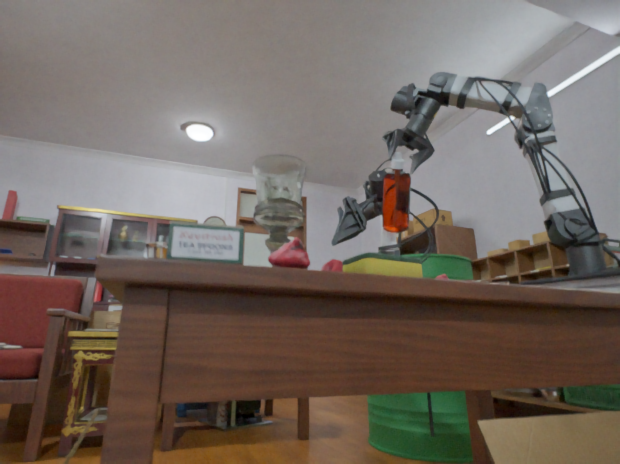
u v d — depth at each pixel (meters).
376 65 3.196
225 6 2.641
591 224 0.774
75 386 1.667
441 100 1.014
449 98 0.990
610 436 0.457
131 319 0.374
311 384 0.424
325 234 5.483
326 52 3.056
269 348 0.420
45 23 2.791
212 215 4.990
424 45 2.979
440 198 4.057
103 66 3.225
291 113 3.873
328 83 3.421
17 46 3.012
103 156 4.702
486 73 3.285
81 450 1.670
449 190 3.937
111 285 0.386
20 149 4.424
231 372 0.399
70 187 4.494
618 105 2.490
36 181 4.387
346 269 0.518
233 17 2.730
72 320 1.949
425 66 3.205
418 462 1.545
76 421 1.703
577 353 0.572
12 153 4.383
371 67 3.220
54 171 4.483
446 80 0.971
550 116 0.860
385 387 0.453
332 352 0.443
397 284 0.460
